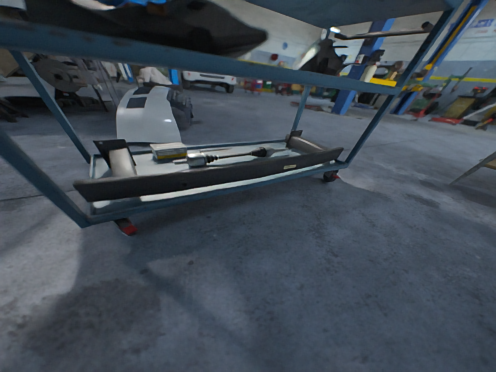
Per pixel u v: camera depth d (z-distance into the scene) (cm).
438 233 80.5
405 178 131.6
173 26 37.4
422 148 217.9
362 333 44.1
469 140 300.8
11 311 41.0
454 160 186.2
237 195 90.7
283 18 885.0
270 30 895.4
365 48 343.7
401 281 57.7
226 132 191.6
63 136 135.6
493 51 599.9
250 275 54.3
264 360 38.1
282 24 901.6
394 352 41.5
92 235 61.1
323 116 376.5
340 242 69.8
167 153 87.6
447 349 43.0
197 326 42.0
